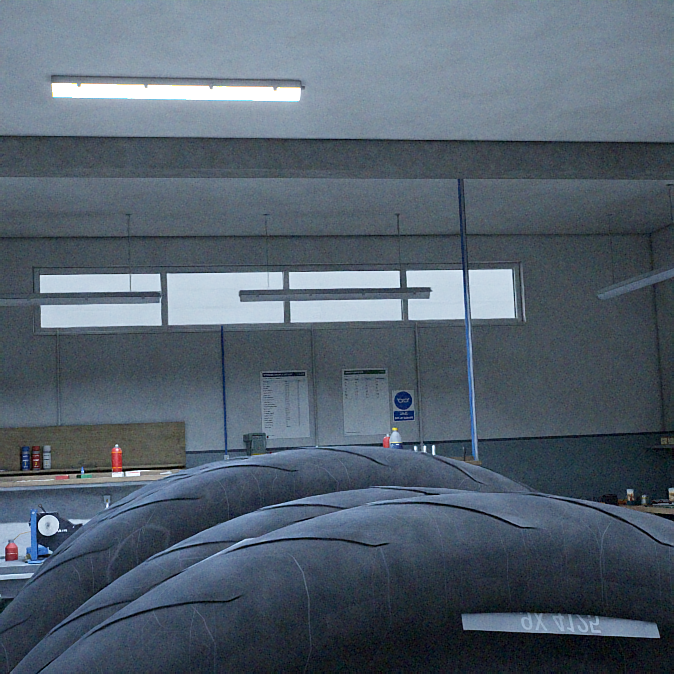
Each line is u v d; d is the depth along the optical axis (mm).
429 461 798
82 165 6838
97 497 7132
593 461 10533
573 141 7459
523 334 10537
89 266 9900
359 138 7168
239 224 9631
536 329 10566
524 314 10581
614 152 7502
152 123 6662
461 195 7771
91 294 8898
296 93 6007
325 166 7121
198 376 9934
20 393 9638
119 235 9874
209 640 443
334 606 455
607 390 10634
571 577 475
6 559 6754
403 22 5266
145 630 448
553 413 10510
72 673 445
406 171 7242
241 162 7023
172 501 757
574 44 5653
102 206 8740
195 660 441
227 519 756
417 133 7112
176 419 9859
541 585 472
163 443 9781
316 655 453
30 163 6781
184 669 439
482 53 5725
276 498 763
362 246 10338
